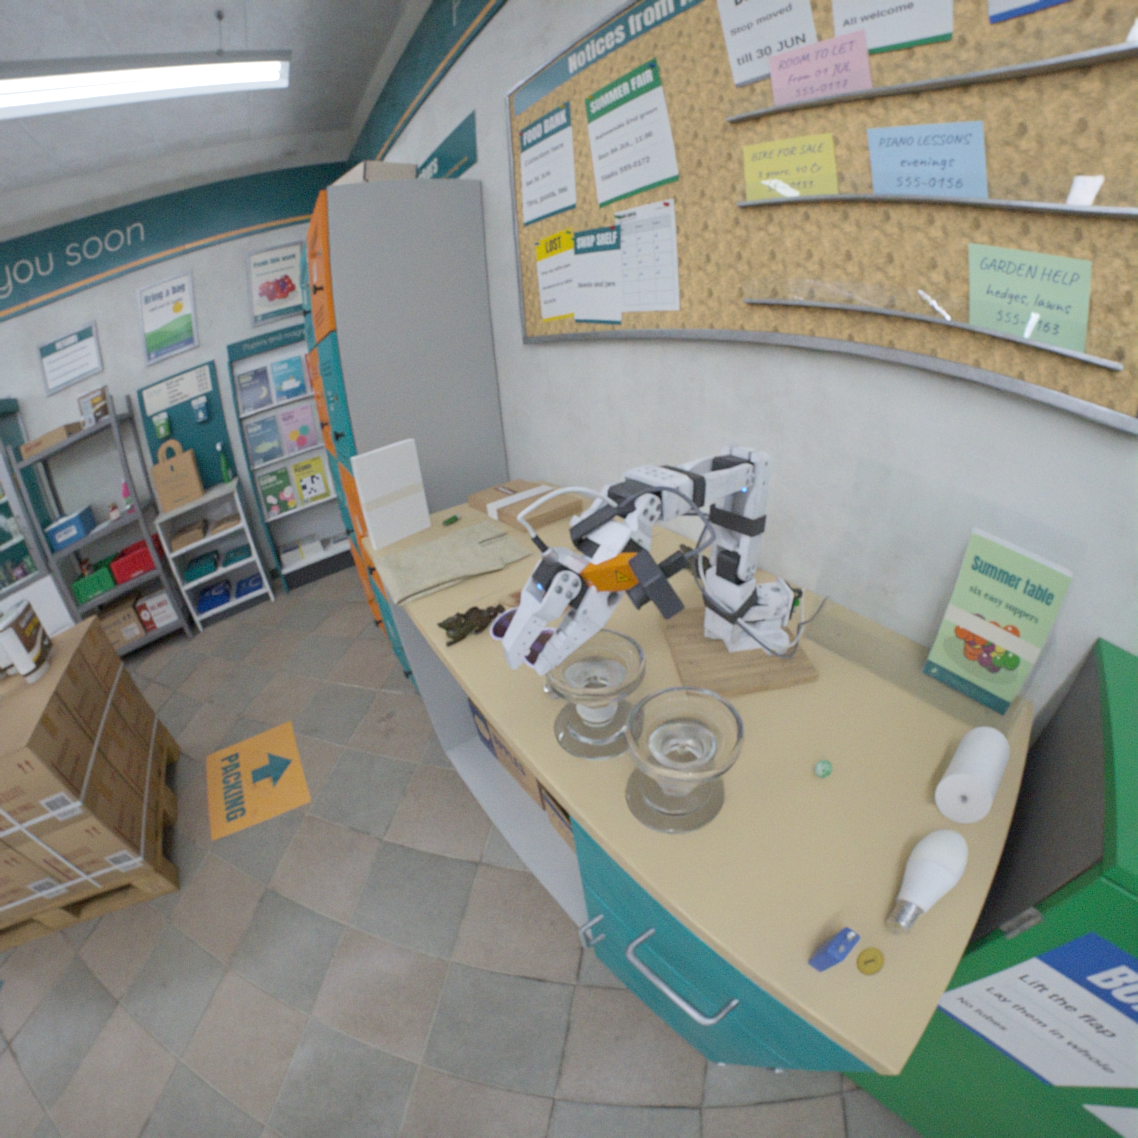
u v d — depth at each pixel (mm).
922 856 239
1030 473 332
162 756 1182
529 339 1032
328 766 1412
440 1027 643
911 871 240
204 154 1240
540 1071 552
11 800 416
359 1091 443
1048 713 355
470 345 1174
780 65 291
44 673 692
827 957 200
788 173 396
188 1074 339
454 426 1245
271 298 2054
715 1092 463
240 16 520
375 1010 657
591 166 648
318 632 2183
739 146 426
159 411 1834
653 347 773
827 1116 346
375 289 944
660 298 688
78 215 911
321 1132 331
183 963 595
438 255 999
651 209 607
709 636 583
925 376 413
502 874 1079
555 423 1117
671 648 580
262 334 2093
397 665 1935
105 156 804
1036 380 278
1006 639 360
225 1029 477
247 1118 306
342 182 863
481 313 1151
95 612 1832
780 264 493
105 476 1696
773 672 512
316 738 1532
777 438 644
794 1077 451
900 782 352
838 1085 400
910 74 194
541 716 505
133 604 1876
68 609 1487
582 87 542
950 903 218
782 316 532
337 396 1032
